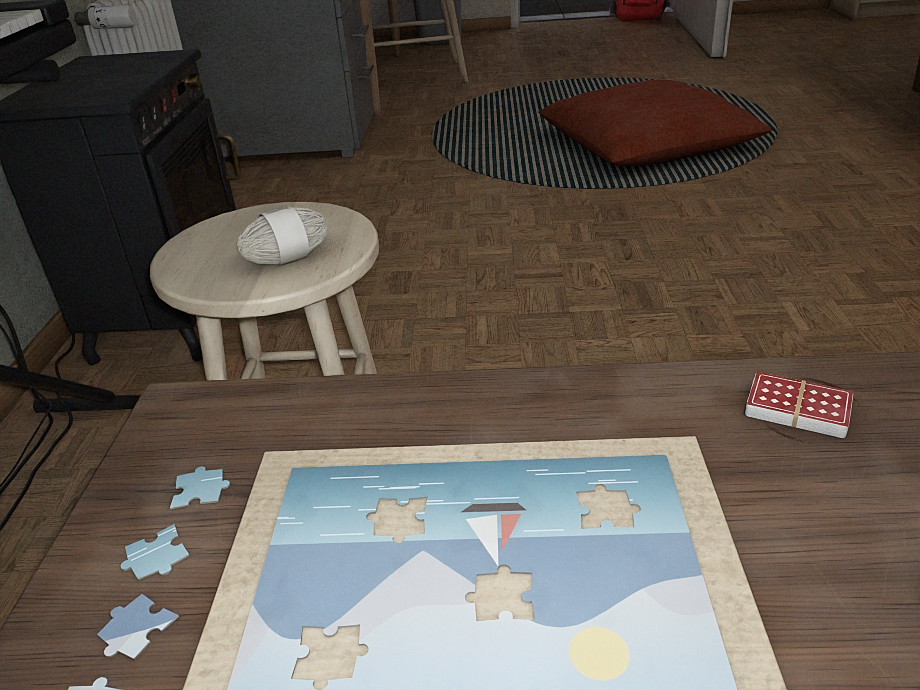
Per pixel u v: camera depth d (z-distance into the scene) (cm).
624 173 244.5
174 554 65.8
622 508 66.3
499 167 256.0
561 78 343.9
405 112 316.3
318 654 56.3
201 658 56.6
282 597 60.5
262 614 59.3
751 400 76.0
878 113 278.0
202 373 166.7
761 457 71.3
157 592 62.7
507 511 66.6
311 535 65.8
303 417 80.8
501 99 320.8
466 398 81.7
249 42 253.9
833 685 52.4
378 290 192.4
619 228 213.0
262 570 62.9
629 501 66.8
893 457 70.2
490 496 68.3
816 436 73.2
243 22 250.4
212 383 87.0
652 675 53.0
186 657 57.5
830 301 174.5
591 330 170.9
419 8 405.5
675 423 76.1
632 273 191.3
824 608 57.4
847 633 55.6
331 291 102.8
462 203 234.5
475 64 374.7
